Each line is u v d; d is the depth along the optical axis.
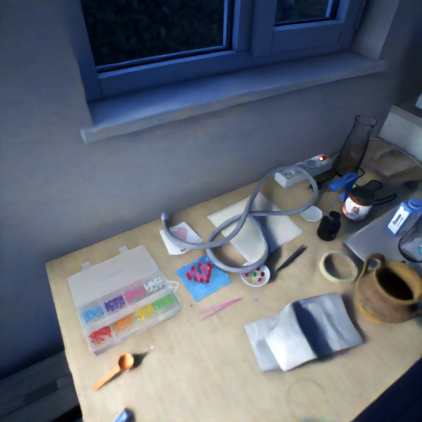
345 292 0.690
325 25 0.836
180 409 0.519
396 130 1.126
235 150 0.854
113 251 0.767
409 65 1.020
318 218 0.854
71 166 0.628
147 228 0.824
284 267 0.739
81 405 0.519
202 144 0.777
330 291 0.692
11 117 0.507
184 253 0.766
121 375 0.558
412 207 0.728
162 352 0.591
